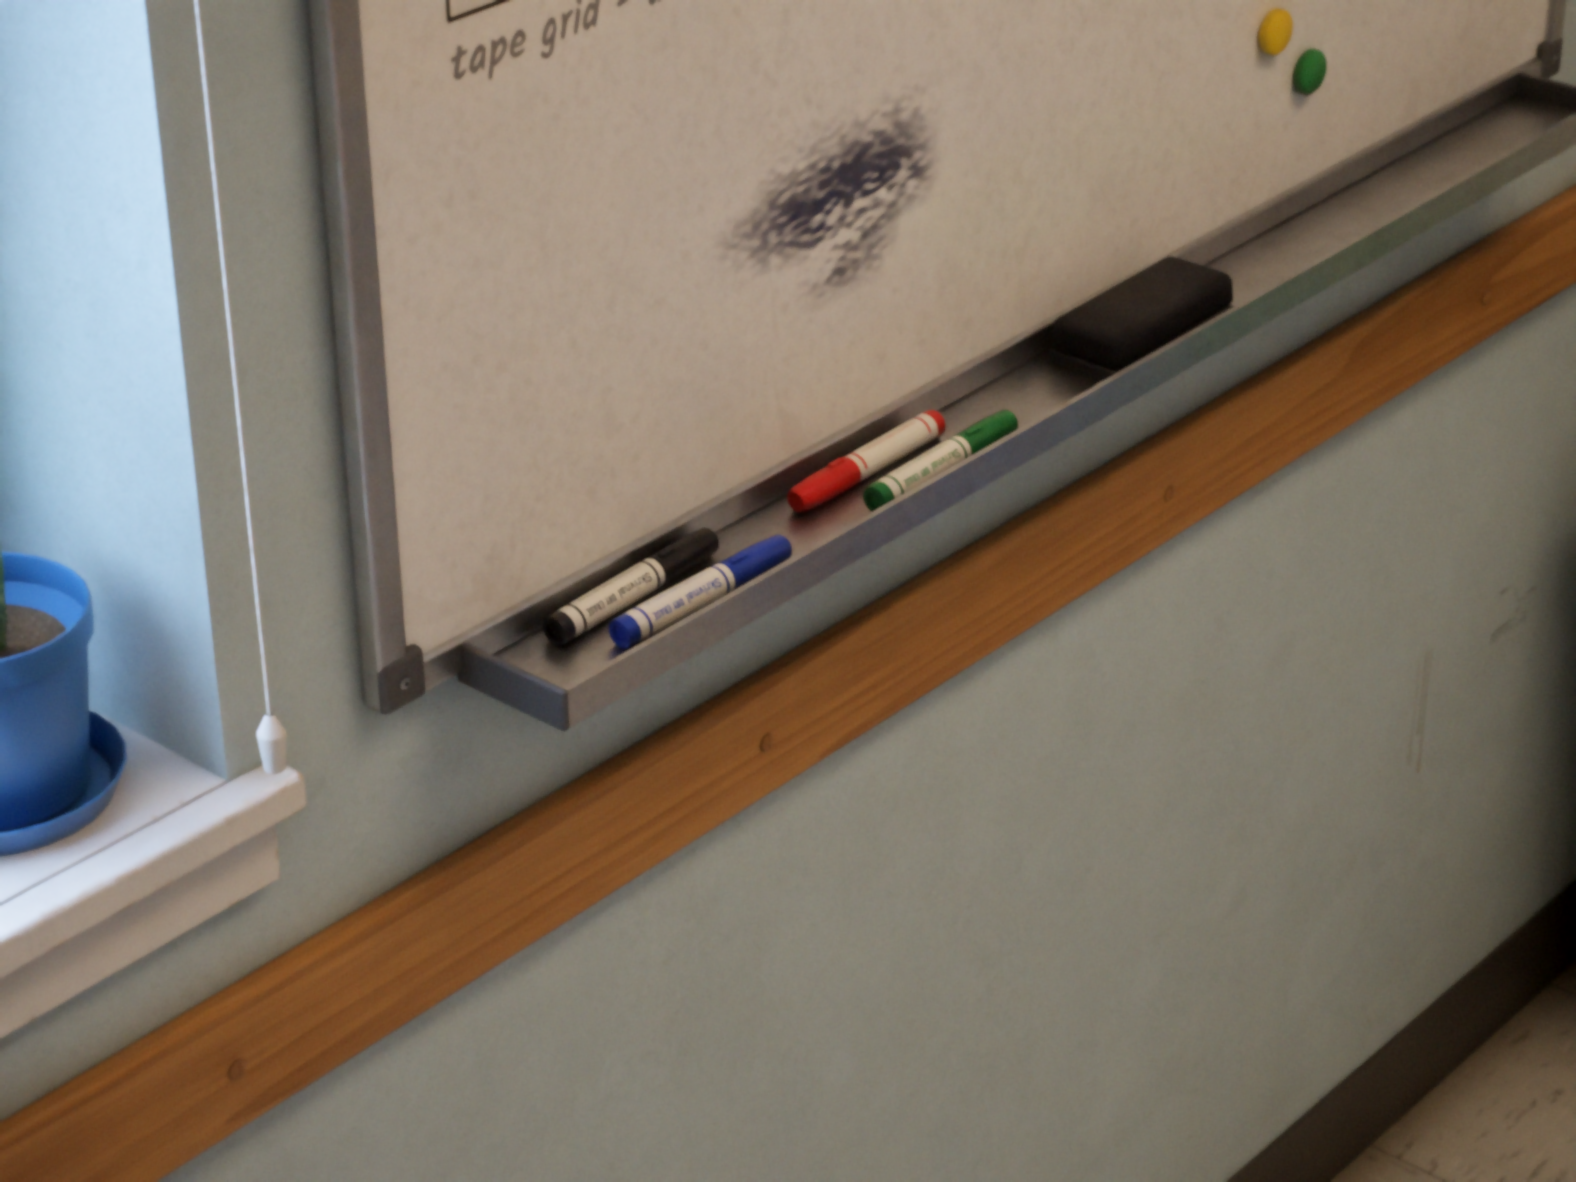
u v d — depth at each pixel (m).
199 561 1.586
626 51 1.679
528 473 1.727
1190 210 2.143
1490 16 2.368
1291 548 2.422
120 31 1.466
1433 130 2.348
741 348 1.830
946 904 2.211
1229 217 2.183
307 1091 1.769
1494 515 2.669
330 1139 1.796
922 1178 2.306
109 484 1.612
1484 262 2.475
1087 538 2.167
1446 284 2.439
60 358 1.598
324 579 1.651
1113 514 2.182
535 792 1.835
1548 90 2.411
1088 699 2.267
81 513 1.639
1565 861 3.022
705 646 1.762
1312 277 2.134
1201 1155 2.636
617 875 1.891
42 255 1.575
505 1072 1.898
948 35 1.883
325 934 1.727
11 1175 1.595
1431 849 2.786
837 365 1.903
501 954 1.833
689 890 1.979
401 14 1.551
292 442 1.603
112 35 1.471
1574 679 2.902
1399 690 2.639
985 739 2.181
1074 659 2.236
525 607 1.753
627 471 1.789
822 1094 2.169
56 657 1.559
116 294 1.546
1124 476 2.177
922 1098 2.270
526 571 1.751
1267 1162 2.727
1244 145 2.168
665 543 1.826
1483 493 2.640
